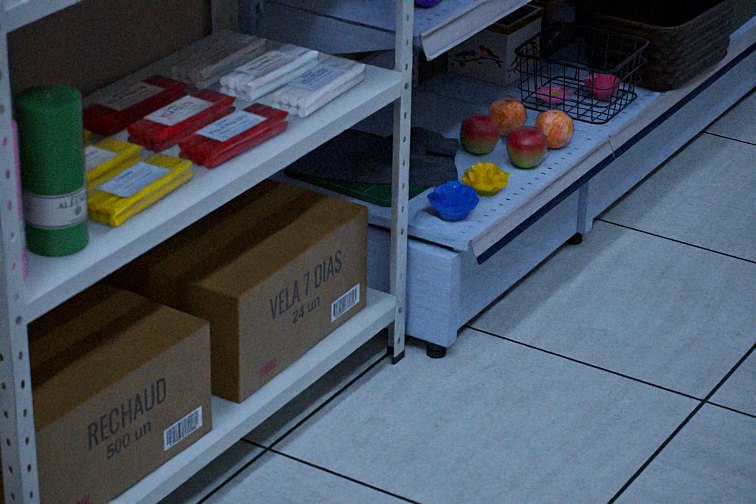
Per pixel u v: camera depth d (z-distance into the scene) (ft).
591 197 11.652
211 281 9.267
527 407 10.115
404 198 10.083
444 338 10.457
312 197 10.110
